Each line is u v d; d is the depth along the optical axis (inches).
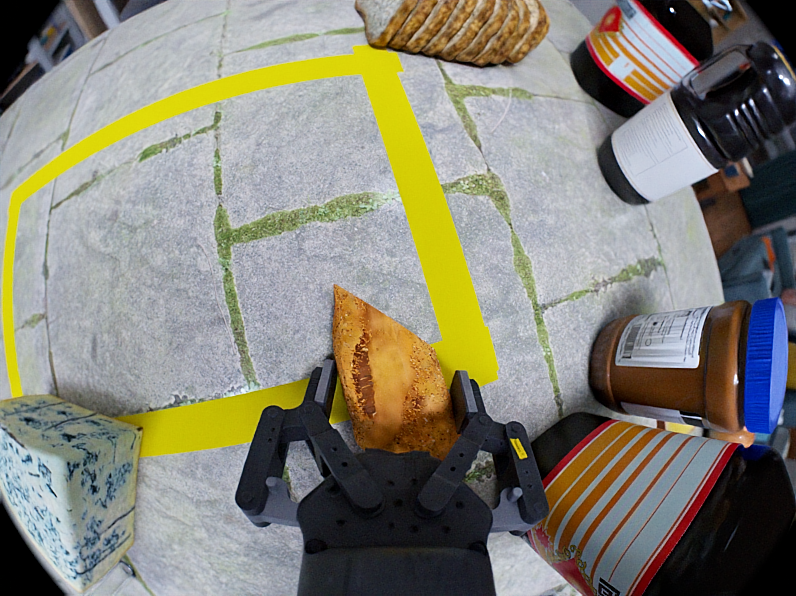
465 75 10.54
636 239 11.12
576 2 43.61
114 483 4.77
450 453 4.90
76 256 6.57
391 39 9.29
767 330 3.25
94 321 6.54
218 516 6.57
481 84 10.61
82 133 6.92
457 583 2.40
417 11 8.02
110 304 6.78
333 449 4.78
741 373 3.78
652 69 8.37
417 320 8.65
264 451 4.55
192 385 7.13
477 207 9.56
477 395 6.81
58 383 5.73
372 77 9.64
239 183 8.20
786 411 21.21
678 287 11.52
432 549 2.82
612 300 10.25
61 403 5.29
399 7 7.83
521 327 9.26
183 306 7.39
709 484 2.86
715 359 4.54
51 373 5.68
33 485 2.21
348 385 6.39
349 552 2.75
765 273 33.95
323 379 6.47
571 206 10.45
